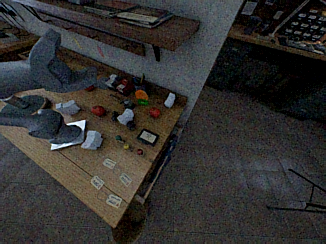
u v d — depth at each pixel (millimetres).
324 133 1549
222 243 843
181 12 310
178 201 976
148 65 535
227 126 1500
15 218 843
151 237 835
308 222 955
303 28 1193
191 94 548
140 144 475
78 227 840
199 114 1591
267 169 1197
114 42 502
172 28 248
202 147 1294
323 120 1632
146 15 253
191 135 1378
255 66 1805
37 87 242
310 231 921
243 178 1126
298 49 1084
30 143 445
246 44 1253
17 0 350
